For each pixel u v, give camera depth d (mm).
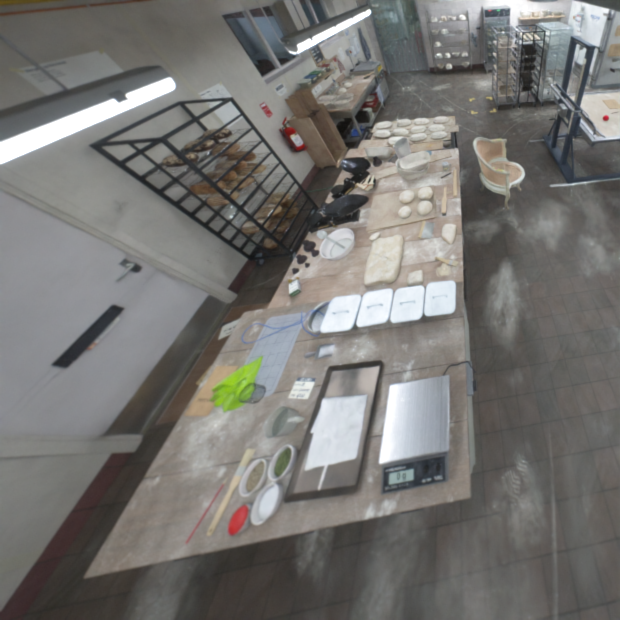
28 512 1251
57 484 1340
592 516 1378
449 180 2467
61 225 1449
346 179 2409
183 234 2026
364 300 1383
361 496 946
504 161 3333
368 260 1749
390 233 1991
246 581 1265
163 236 1896
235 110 2590
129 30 1814
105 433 1536
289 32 3742
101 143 1557
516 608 1188
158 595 1244
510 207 3170
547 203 3201
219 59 2472
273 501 935
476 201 3273
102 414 1533
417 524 1378
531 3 6659
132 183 1751
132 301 1712
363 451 1022
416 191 2337
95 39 1640
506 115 5142
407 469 960
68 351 1422
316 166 3865
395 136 3154
